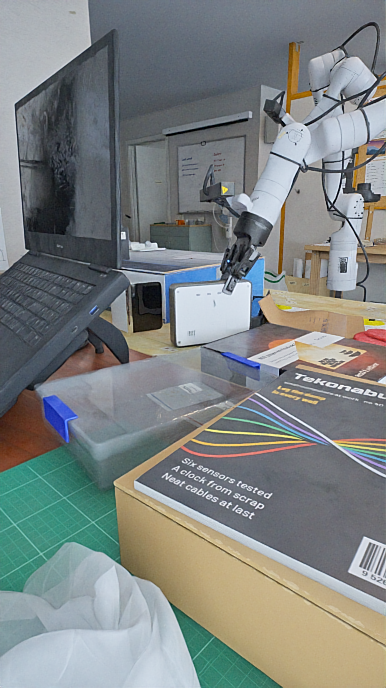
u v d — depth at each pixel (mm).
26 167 775
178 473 303
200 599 275
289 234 4016
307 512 262
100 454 484
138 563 313
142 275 1104
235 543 248
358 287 3662
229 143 5247
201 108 5439
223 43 3590
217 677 251
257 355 693
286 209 3978
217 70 4279
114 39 471
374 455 321
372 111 832
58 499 409
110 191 524
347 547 234
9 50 1923
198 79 4564
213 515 261
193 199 5872
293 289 3750
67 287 605
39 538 360
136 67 4159
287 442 342
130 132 6480
